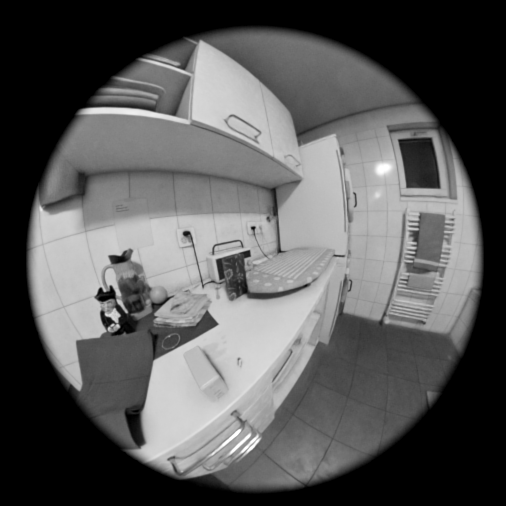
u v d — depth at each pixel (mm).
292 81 388
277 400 487
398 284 709
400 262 719
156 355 174
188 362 127
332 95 438
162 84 133
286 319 276
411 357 409
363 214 898
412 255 619
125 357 138
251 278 408
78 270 190
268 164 520
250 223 807
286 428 355
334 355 782
